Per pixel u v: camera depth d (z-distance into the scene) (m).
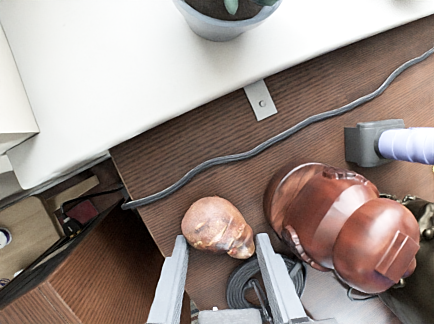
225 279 0.264
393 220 0.136
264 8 0.158
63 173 0.767
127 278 0.311
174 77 0.192
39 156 0.172
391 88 0.301
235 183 0.264
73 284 0.210
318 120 0.280
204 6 0.154
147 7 0.186
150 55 0.188
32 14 0.167
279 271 0.184
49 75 0.172
